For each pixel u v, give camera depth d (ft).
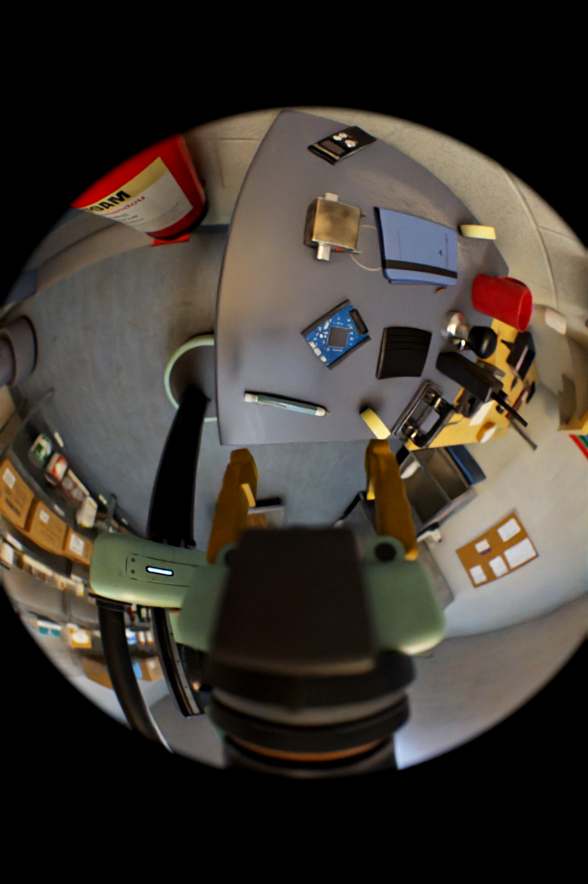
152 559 0.447
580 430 0.417
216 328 0.525
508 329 1.078
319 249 0.385
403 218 0.302
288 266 0.442
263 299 0.505
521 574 2.421
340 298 0.566
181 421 1.885
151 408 2.897
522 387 2.142
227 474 0.425
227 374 0.655
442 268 0.468
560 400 1.583
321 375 0.786
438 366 0.890
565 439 1.825
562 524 1.609
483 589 3.551
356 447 5.737
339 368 0.785
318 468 5.895
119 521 4.817
